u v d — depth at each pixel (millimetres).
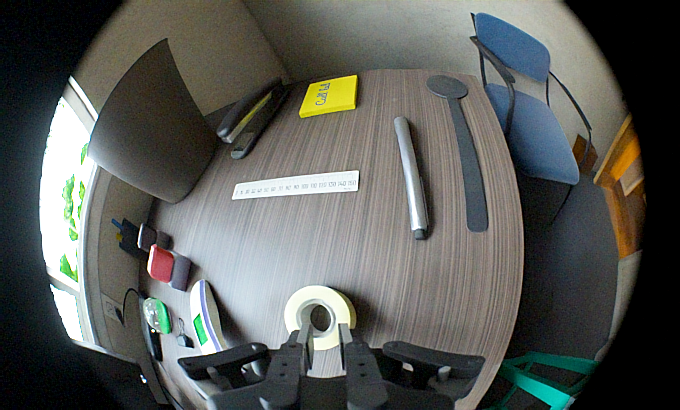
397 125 219
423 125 226
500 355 102
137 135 158
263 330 179
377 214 199
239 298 201
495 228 158
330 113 275
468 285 148
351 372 62
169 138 225
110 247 199
